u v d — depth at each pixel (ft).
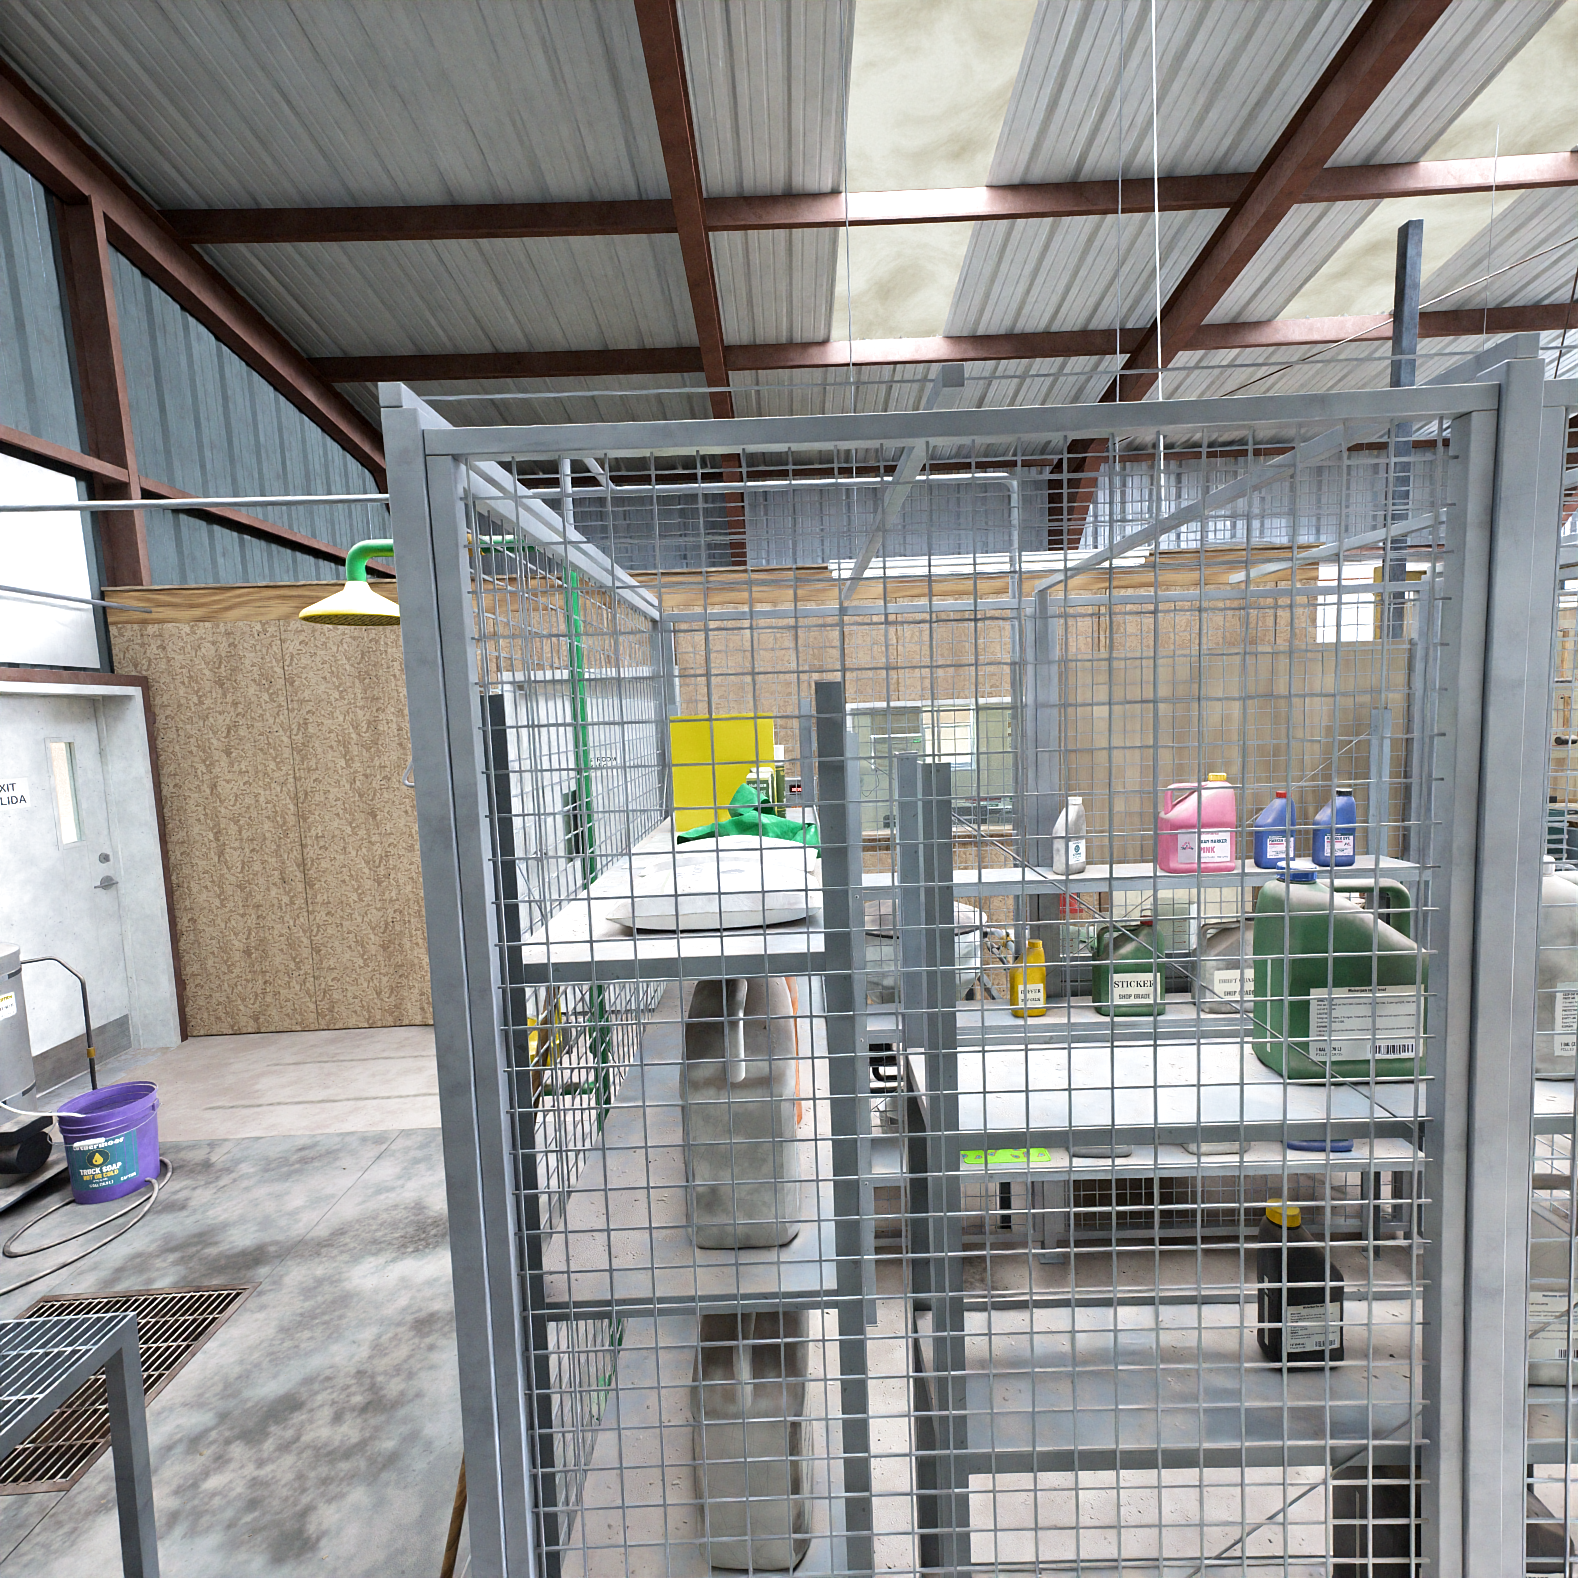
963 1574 3.419
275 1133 12.201
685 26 13.786
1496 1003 3.051
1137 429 2.880
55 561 14.221
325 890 15.943
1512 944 3.031
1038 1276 8.514
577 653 6.575
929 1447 4.248
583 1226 3.903
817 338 22.092
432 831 2.966
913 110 15.538
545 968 3.282
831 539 29.629
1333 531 29.725
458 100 15.018
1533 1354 3.638
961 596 15.486
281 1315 8.444
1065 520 2.930
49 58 14.140
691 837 5.061
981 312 21.416
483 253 18.668
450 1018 3.032
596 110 15.214
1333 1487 4.098
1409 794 8.365
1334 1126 3.262
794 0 13.432
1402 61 13.258
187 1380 7.688
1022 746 3.006
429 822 2.963
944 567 10.190
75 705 14.712
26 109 14.065
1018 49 14.511
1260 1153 8.005
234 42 13.878
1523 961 3.057
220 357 18.941
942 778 3.108
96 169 15.381
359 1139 11.898
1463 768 2.988
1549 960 3.458
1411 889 8.424
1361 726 8.378
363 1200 10.375
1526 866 3.024
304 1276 9.013
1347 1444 3.285
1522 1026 3.081
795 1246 3.693
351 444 23.587
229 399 19.092
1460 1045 3.086
